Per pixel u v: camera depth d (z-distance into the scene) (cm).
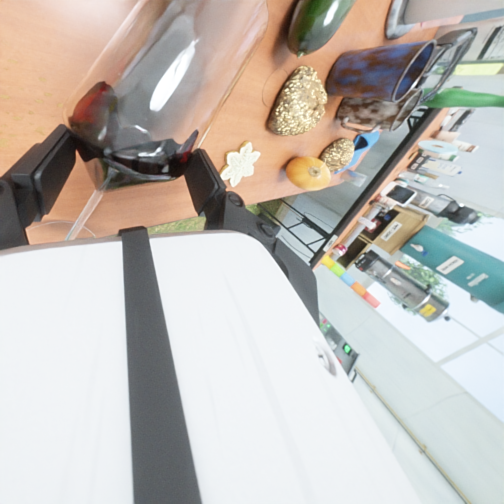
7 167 12.4
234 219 7.0
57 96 11.9
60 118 12.6
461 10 22.6
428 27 35.4
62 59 11.2
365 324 157.6
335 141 37.9
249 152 24.2
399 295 118.1
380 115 27.1
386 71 20.3
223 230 5.9
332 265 133.0
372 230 136.4
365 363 156.5
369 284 156.5
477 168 114.0
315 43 15.5
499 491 102.6
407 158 106.9
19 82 10.7
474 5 21.6
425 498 109.4
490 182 109.9
